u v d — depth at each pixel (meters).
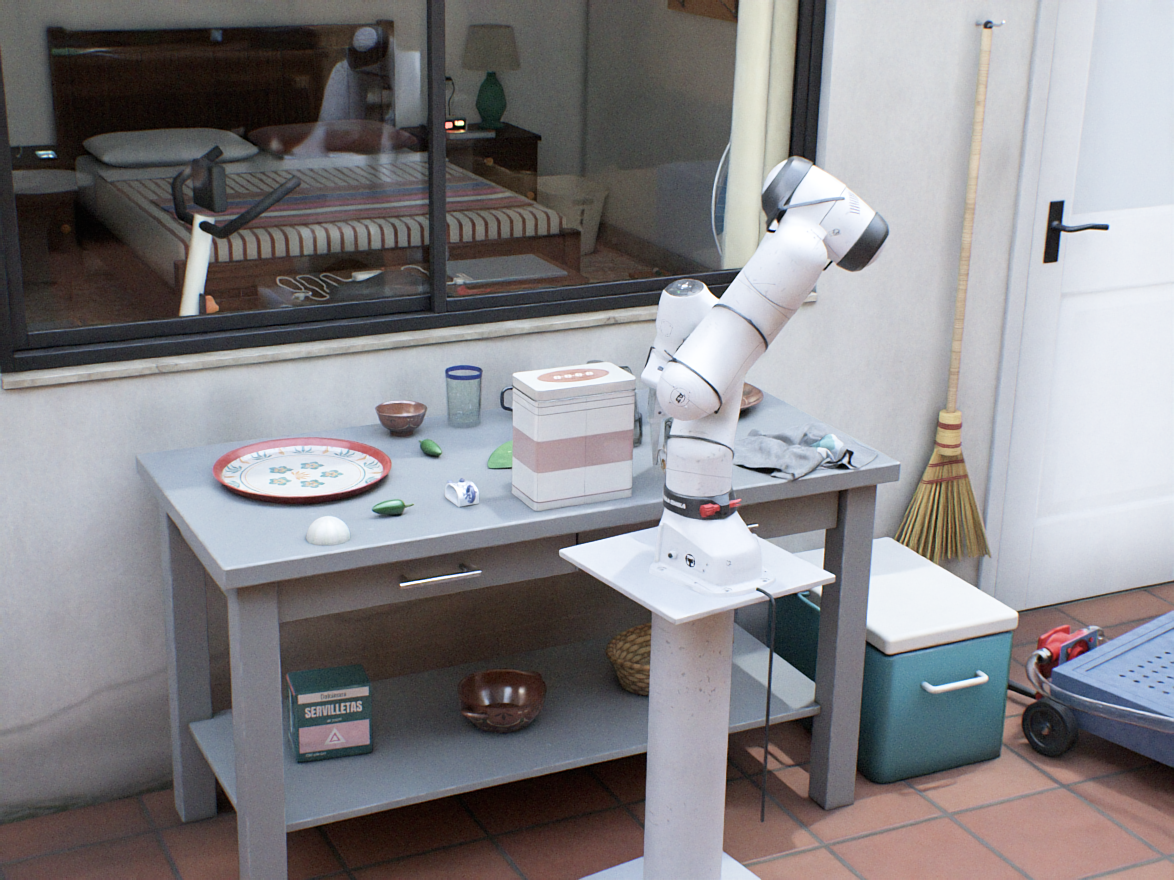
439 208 3.734
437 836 3.664
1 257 3.378
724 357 2.917
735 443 3.631
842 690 3.707
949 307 4.340
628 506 3.304
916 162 4.169
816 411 4.264
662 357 3.310
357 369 3.719
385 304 3.775
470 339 3.802
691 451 3.013
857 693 3.727
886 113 4.092
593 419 3.254
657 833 3.250
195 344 3.590
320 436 3.633
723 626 3.114
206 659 3.605
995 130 4.238
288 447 3.539
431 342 3.762
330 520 3.104
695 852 3.240
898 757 3.887
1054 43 4.237
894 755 3.880
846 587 3.628
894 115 4.103
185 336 3.599
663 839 3.244
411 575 3.213
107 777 3.757
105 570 3.616
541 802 3.796
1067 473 4.680
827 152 4.056
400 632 3.955
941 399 4.417
